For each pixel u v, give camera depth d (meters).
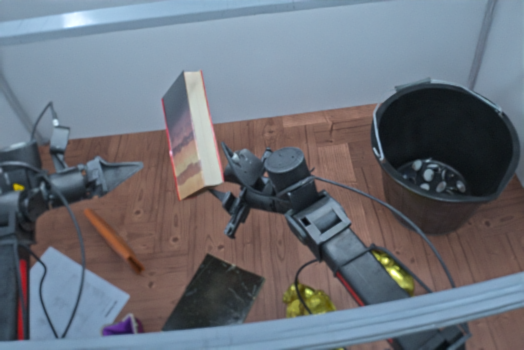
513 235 1.023
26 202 0.547
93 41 1.084
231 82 1.244
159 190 1.157
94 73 1.150
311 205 0.643
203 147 0.769
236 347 0.261
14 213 0.525
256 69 1.227
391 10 1.166
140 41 1.107
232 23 1.116
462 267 0.970
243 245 1.034
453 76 1.368
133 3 1.034
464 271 0.962
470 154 1.105
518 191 1.120
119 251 0.915
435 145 1.165
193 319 0.889
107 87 1.188
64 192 0.631
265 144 1.277
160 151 1.262
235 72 1.223
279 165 0.645
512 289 0.287
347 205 1.115
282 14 1.122
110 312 0.897
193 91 0.808
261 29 1.142
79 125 1.266
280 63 1.226
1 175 0.579
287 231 1.062
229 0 0.549
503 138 0.974
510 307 0.284
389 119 1.051
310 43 1.196
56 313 0.888
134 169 0.692
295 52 1.209
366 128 1.314
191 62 1.177
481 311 0.274
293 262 0.998
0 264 0.491
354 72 1.291
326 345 0.272
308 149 1.260
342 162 1.221
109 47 1.104
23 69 1.103
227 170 0.661
